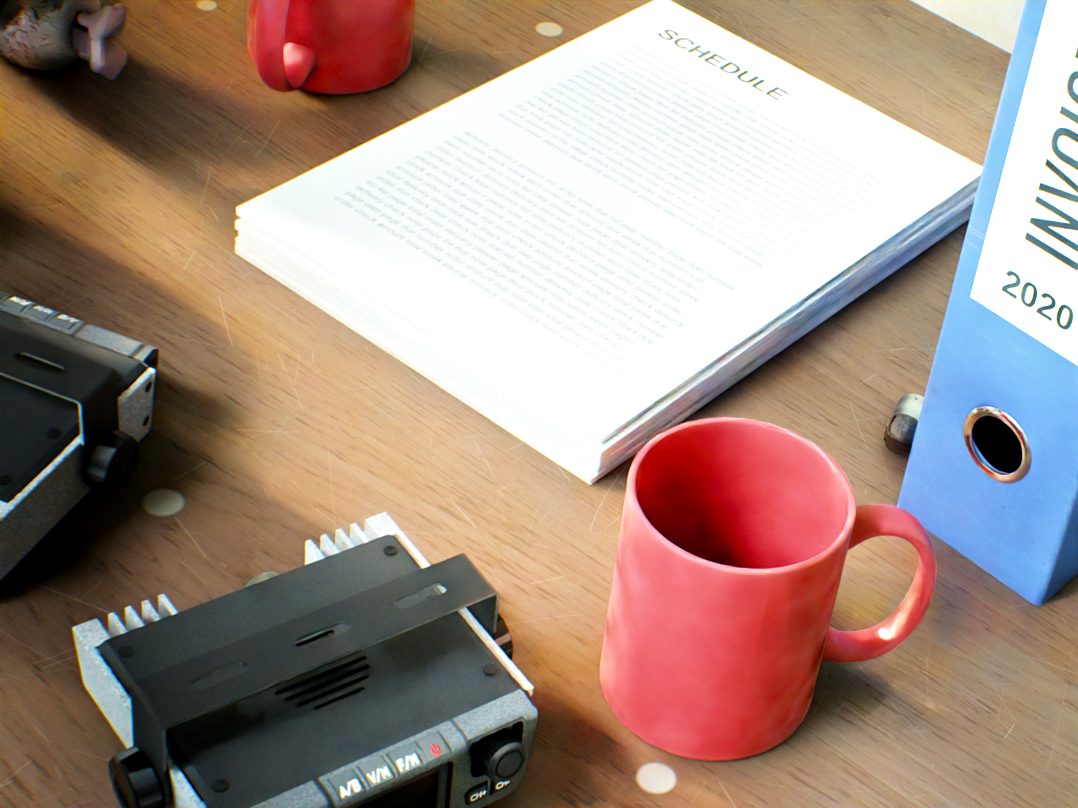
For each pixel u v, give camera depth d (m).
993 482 0.879
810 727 0.819
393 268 0.948
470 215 0.987
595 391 0.909
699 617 0.752
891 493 0.930
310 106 1.073
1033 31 0.774
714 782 0.791
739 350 0.954
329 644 0.724
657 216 1.013
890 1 1.259
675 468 0.800
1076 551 0.893
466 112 1.050
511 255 0.970
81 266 0.949
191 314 0.938
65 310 0.925
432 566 0.760
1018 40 0.780
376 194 0.987
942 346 0.867
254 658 0.714
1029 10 0.771
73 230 0.967
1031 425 0.852
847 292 1.028
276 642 0.721
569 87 1.084
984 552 0.899
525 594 0.846
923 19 1.250
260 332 0.937
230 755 0.707
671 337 0.946
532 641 0.828
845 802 0.795
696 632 0.757
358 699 0.734
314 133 1.056
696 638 0.758
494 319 0.933
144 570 0.820
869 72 1.194
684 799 0.782
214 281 0.957
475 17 1.165
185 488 0.857
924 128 1.160
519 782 0.762
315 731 0.720
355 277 0.938
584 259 0.977
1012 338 0.840
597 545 0.874
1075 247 0.801
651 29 1.141
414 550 0.794
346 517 0.861
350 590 0.771
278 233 0.952
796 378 0.978
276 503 0.860
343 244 0.954
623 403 0.906
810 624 0.771
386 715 0.731
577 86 1.086
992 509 0.886
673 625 0.759
